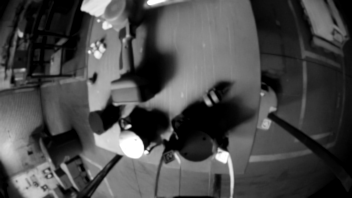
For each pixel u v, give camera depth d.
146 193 1.344
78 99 1.497
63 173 1.521
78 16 1.380
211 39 0.228
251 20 0.194
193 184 1.108
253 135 0.226
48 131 2.505
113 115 0.301
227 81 0.231
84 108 1.465
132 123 0.286
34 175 1.518
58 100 1.805
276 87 0.778
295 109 0.728
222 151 0.169
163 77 0.269
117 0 0.178
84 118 1.499
